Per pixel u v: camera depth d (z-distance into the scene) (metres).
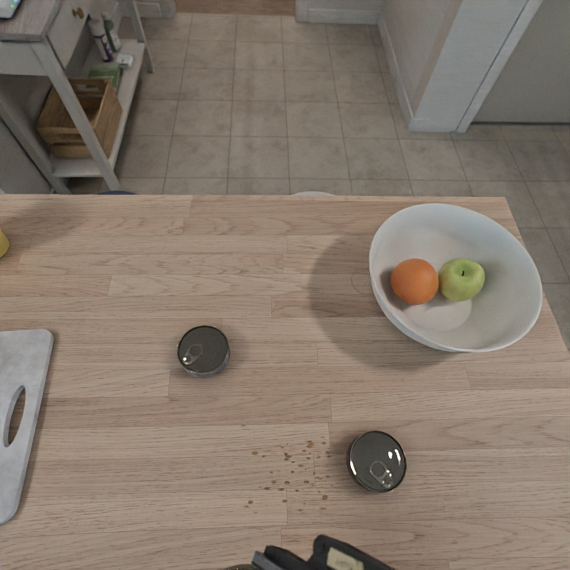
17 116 1.461
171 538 0.457
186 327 0.592
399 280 0.590
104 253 0.652
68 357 0.561
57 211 0.692
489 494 0.494
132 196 0.716
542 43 1.866
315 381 0.559
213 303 0.614
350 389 0.555
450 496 0.491
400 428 0.531
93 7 2.254
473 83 1.956
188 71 2.402
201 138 2.107
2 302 0.600
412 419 0.537
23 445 0.491
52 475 0.485
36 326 0.582
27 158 1.604
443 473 0.504
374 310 0.619
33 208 0.693
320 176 2.001
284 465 0.502
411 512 0.481
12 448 0.489
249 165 2.019
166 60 2.450
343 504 0.482
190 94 2.291
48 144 1.677
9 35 1.159
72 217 0.686
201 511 0.472
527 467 0.512
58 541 0.452
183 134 2.117
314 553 0.200
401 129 2.212
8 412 0.512
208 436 0.516
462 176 2.045
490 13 1.665
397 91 2.363
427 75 1.956
